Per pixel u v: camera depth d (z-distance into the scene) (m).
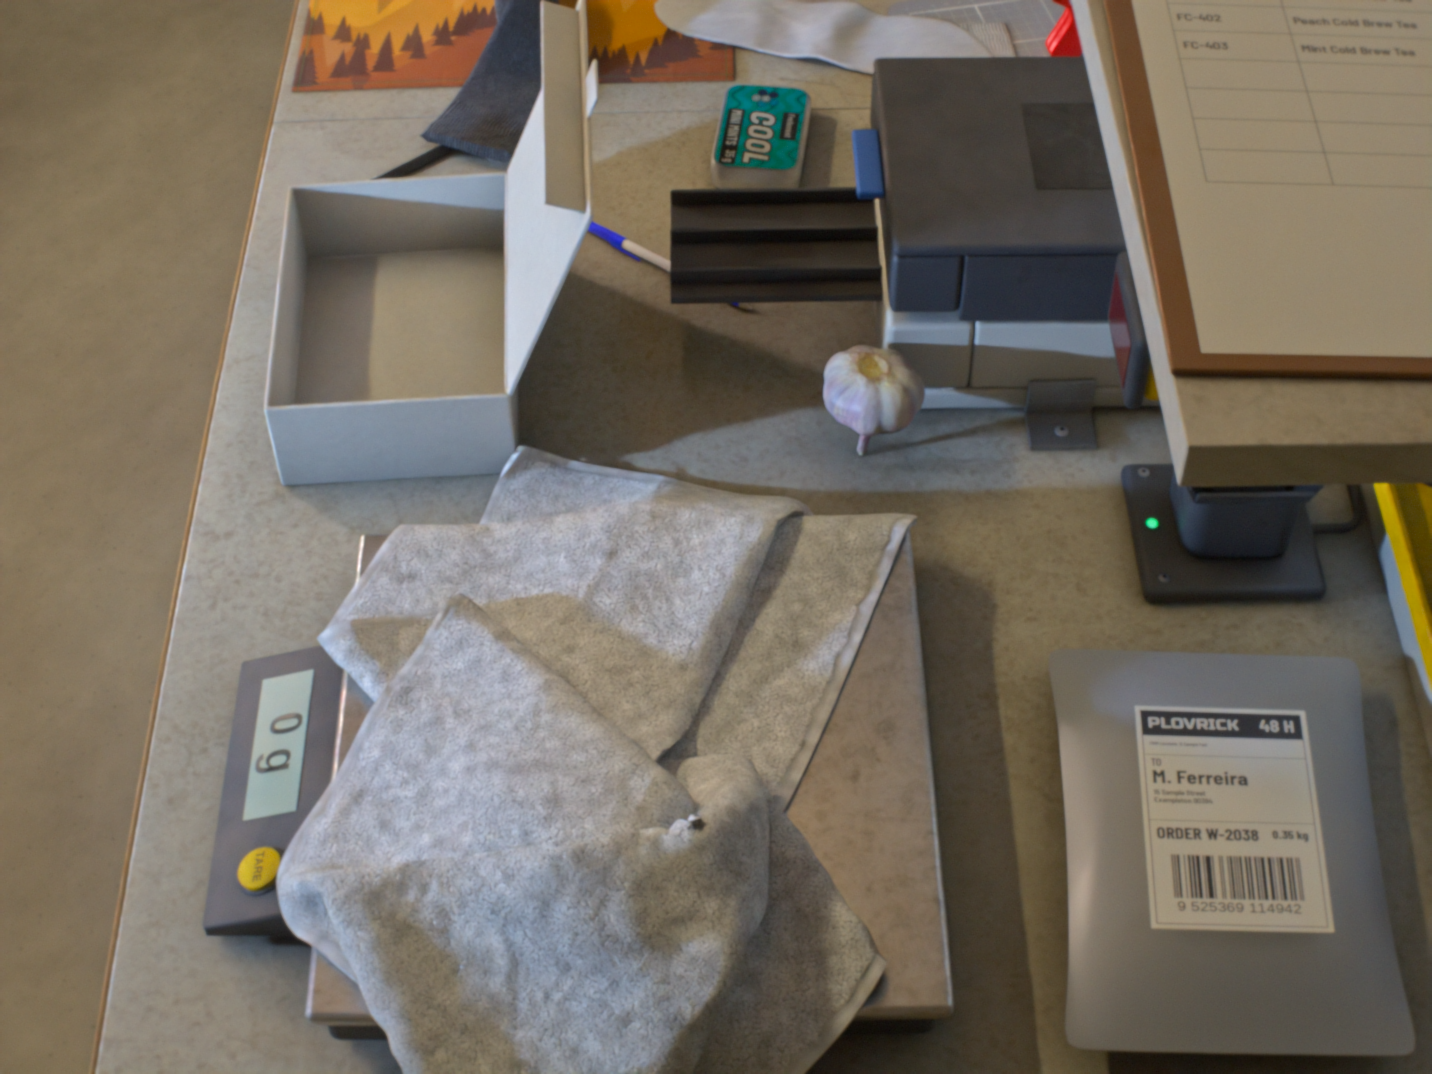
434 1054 0.964
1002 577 1.213
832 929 0.994
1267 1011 1.000
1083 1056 1.016
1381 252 0.675
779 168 1.418
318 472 1.257
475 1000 0.976
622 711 1.082
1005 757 1.132
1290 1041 0.994
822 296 1.276
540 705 1.053
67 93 2.985
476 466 1.262
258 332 1.351
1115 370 1.269
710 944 0.954
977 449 1.278
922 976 0.995
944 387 1.282
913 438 1.284
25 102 2.974
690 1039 0.954
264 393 1.315
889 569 1.153
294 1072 1.014
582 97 1.195
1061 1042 1.022
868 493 1.256
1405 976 1.041
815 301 1.279
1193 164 0.704
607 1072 0.962
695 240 1.305
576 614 1.123
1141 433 1.286
